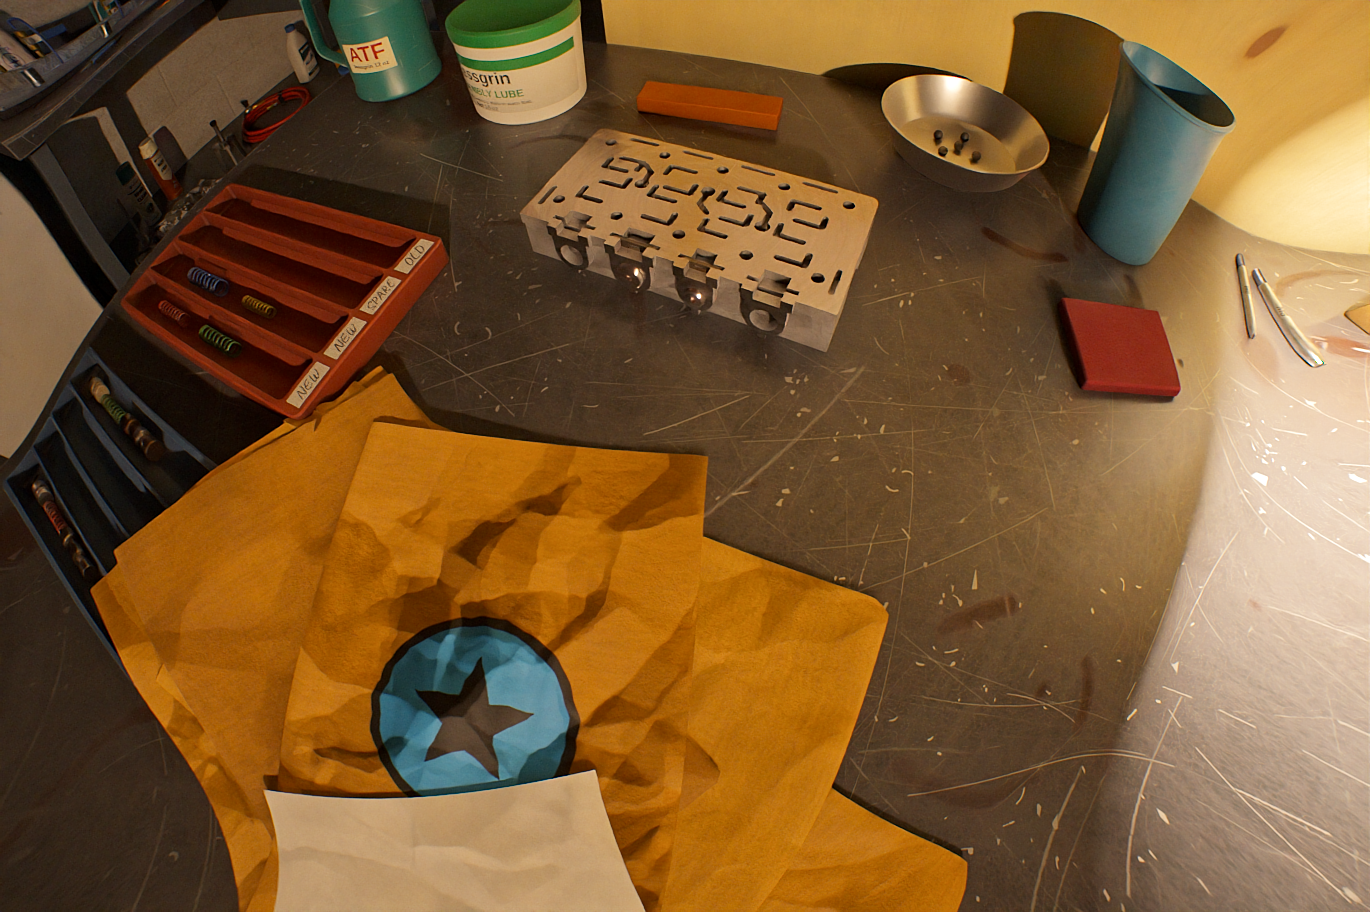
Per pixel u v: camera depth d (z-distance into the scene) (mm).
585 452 246
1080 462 221
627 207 296
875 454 236
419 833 150
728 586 207
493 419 261
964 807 141
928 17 353
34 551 215
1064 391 243
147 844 139
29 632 188
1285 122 245
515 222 342
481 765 169
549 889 137
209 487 220
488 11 374
